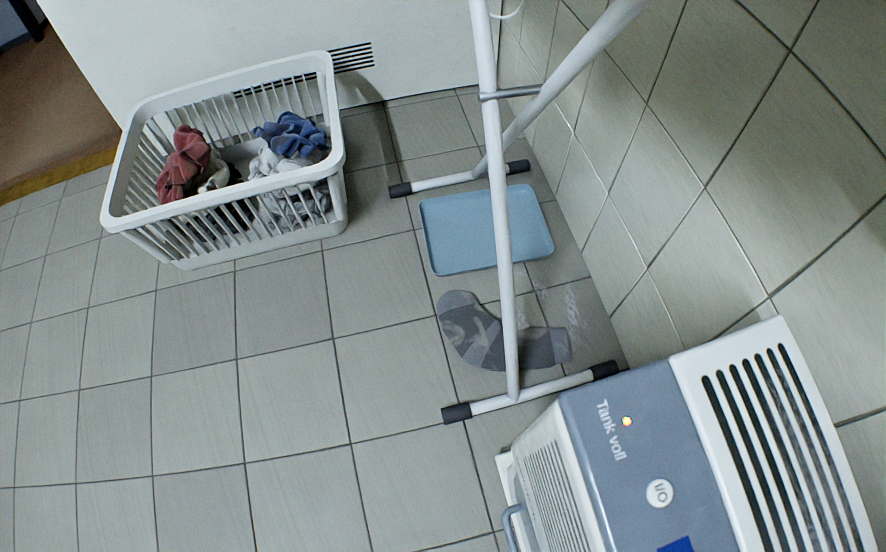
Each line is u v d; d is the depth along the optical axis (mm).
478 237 933
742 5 346
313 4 859
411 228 949
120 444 709
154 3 732
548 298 863
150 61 838
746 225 427
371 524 660
